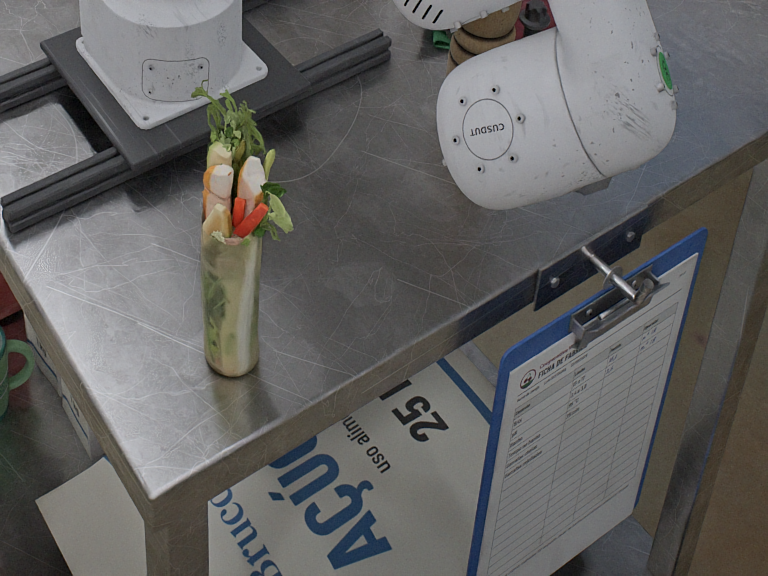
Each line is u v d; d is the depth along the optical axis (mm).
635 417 1077
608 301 953
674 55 1128
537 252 941
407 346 874
